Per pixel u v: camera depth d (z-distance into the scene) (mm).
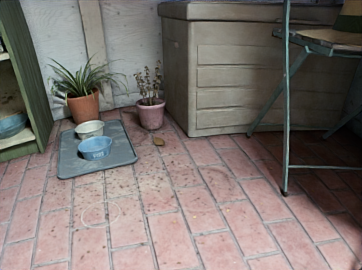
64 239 727
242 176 881
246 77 883
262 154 976
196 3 648
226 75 865
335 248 679
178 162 942
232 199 806
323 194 824
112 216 774
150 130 1119
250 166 921
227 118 1013
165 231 729
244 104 976
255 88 931
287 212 768
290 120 1072
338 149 1036
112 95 1272
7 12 698
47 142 1113
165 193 831
